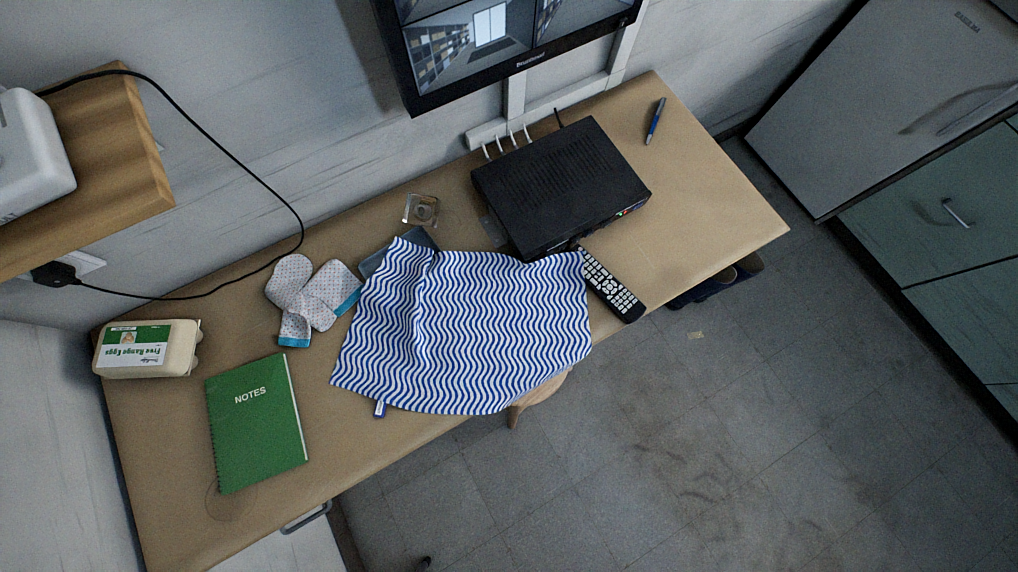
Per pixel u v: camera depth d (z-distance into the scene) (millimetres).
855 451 1374
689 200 840
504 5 507
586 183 790
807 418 1407
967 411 1420
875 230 1430
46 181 331
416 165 820
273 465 659
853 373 1459
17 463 545
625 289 751
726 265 794
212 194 621
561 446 1369
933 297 1361
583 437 1379
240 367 708
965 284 1259
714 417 1405
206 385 698
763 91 1497
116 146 375
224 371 717
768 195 1693
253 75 495
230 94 501
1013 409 1301
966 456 1372
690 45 954
